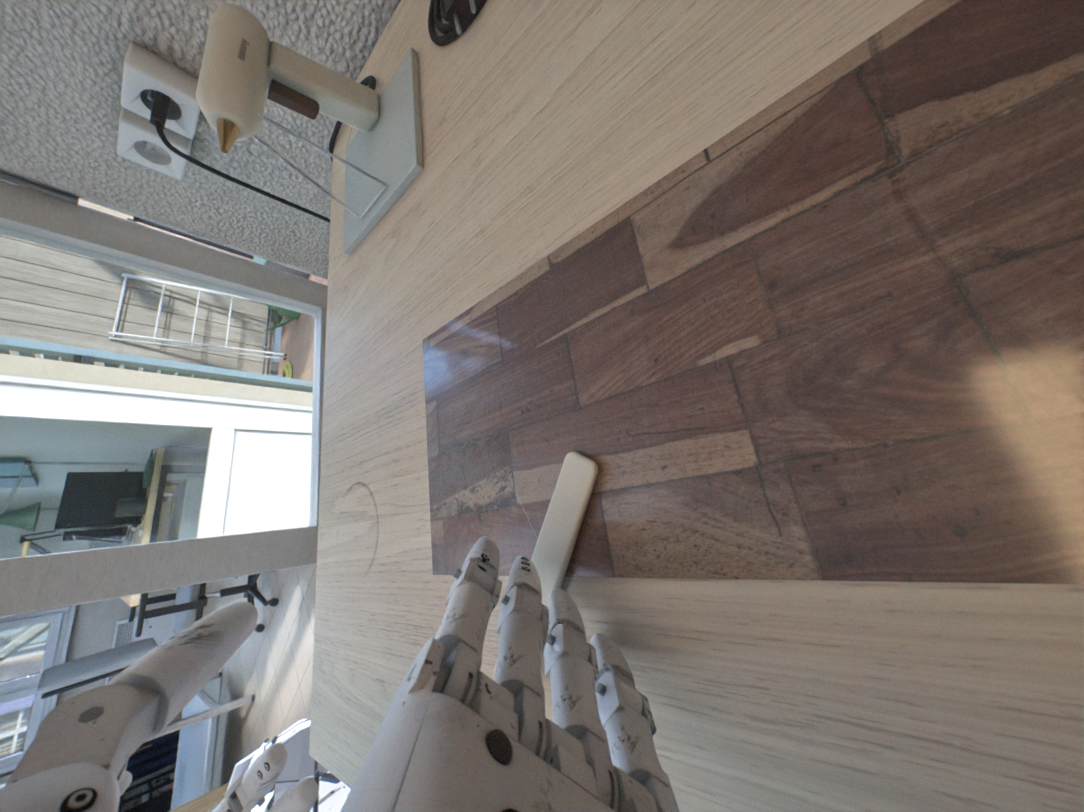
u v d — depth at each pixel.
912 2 0.122
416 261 0.323
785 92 0.144
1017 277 0.099
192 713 2.727
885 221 0.119
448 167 0.308
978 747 0.093
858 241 0.122
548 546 0.180
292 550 0.720
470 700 0.085
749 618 0.129
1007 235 0.101
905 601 0.105
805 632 0.118
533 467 0.202
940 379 0.106
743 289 0.144
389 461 0.306
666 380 0.159
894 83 0.122
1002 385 0.098
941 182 0.111
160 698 0.075
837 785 0.109
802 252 0.133
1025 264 0.099
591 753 0.092
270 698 2.380
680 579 0.145
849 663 0.111
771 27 0.151
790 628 0.121
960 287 0.106
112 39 0.448
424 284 0.308
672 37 0.182
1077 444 0.089
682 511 0.148
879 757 0.104
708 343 0.150
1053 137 0.098
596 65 0.213
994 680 0.093
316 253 0.825
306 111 0.353
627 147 0.190
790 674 0.119
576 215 0.207
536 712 0.093
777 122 0.144
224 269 0.801
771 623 0.124
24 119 0.515
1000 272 0.101
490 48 0.291
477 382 0.244
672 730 0.140
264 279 0.854
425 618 0.247
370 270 0.386
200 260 0.774
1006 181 0.103
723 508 0.138
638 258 0.177
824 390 0.123
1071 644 0.087
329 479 0.382
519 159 0.248
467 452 0.241
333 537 0.357
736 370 0.142
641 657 0.151
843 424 0.119
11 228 0.612
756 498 0.132
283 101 0.339
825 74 0.135
